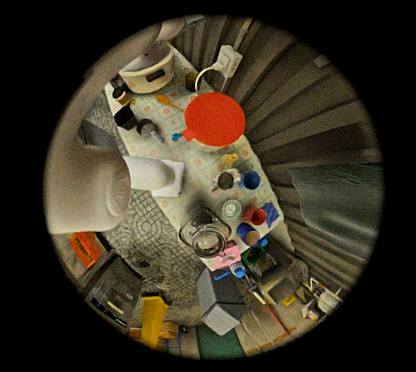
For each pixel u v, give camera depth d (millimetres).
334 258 346
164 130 494
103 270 843
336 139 210
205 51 374
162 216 1283
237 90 417
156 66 298
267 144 487
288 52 152
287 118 332
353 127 141
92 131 666
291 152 410
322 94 171
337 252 340
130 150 469
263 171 646
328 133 225
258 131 517
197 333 1273
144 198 1231
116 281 820
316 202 272
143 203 1231
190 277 1394
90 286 524
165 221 1292
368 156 120
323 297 344
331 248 381
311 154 325
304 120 266
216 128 370
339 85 108
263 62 227
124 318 496
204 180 545
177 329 1275
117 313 484
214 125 368
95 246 943
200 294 1121
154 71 315
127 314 574
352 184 139
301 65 157
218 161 551
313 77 148
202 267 1415
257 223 533
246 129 555
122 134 453
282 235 844
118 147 1123
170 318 1382
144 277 1268
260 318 1200
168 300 1355
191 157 527
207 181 548
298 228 585
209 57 372
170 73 393
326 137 238
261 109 386
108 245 1149
